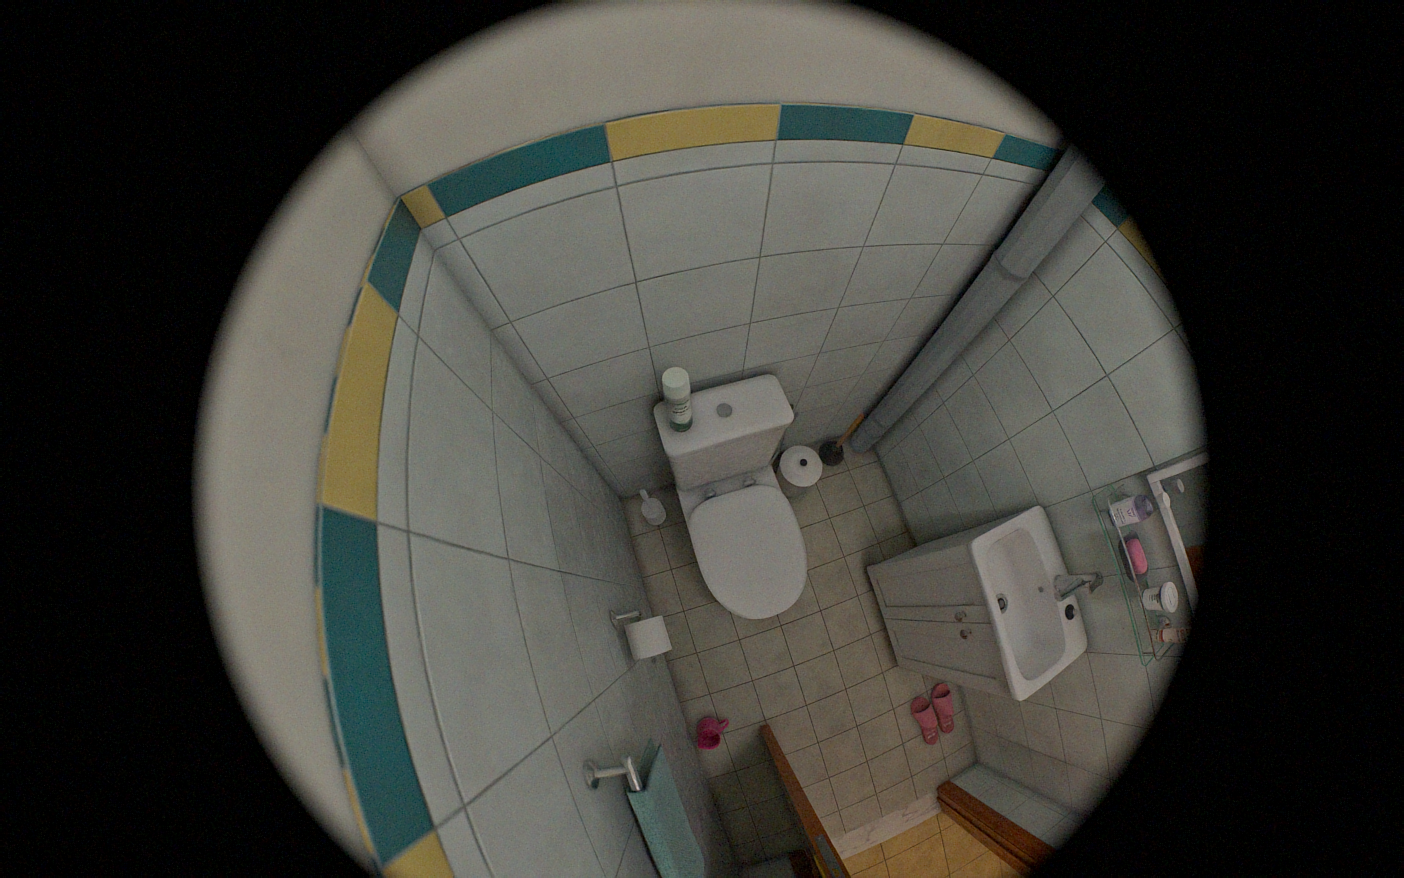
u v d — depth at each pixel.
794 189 0.498
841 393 1.352
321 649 0.153
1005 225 0.620
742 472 1.322
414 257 0.349
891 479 1.733
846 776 1.342
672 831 0.450
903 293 0.836
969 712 1.370
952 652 1.011
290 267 0.165
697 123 0.362
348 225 0.230
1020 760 1.014
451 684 0.265
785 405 1.008
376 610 0.211
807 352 1.015
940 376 1.182
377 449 0.257
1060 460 0.770
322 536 0.179
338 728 0.140
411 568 0.268
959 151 0.432
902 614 1.299
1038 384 0.780
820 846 0.569
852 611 1.582
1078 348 0.621
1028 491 0.914
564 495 0.838
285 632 0.134
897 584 1.310
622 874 0.372
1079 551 0.750
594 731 0.530
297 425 0.176
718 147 0.404
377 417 0.263
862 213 0.567
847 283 0.762
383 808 0.140
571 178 0.392
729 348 0.901
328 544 0.182
